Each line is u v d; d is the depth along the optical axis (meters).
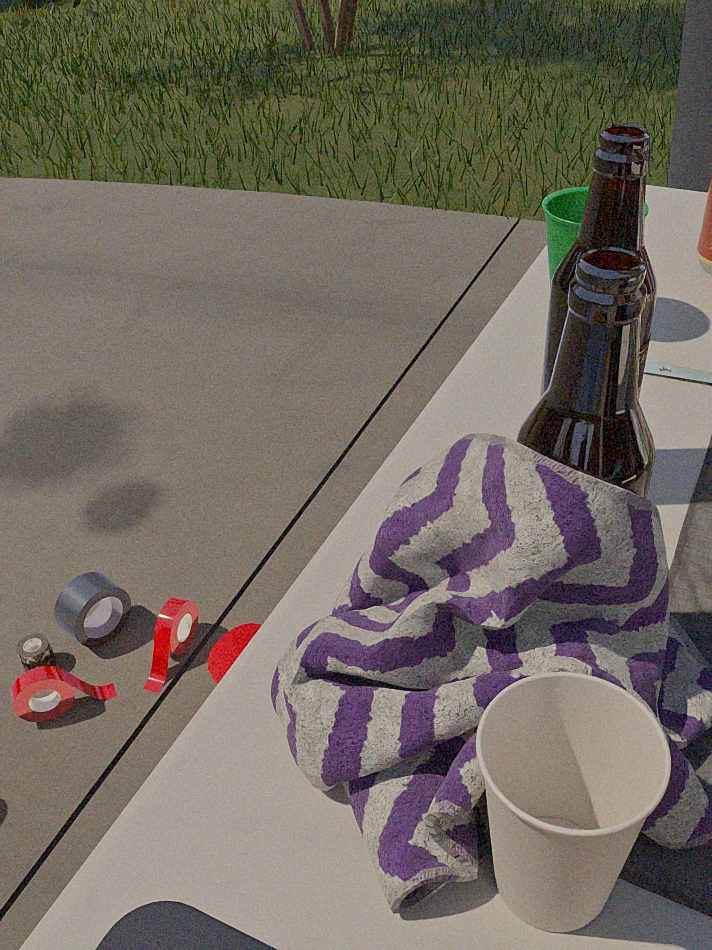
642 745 0.334
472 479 0.398
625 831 0.302
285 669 0.437
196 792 0.422
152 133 3.980
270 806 0.415
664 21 5.141
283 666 0.439
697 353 0.719
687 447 0.619
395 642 0.384
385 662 0.385
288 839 0.401
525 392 0.684
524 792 0.383
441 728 0.373
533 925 0.363
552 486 0.361
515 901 0.358
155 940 0.363
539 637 0.394
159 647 1.411
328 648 0.395
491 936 0.362
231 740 0.445
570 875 0.320
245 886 0.384
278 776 0.427
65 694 1.347
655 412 0.655
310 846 0.398
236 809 0.414
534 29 5.110
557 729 0.362
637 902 0.370
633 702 0.333
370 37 5.243
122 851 0.399
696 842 0.375
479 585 0.416
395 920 0.369
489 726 0.337
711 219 0.800
